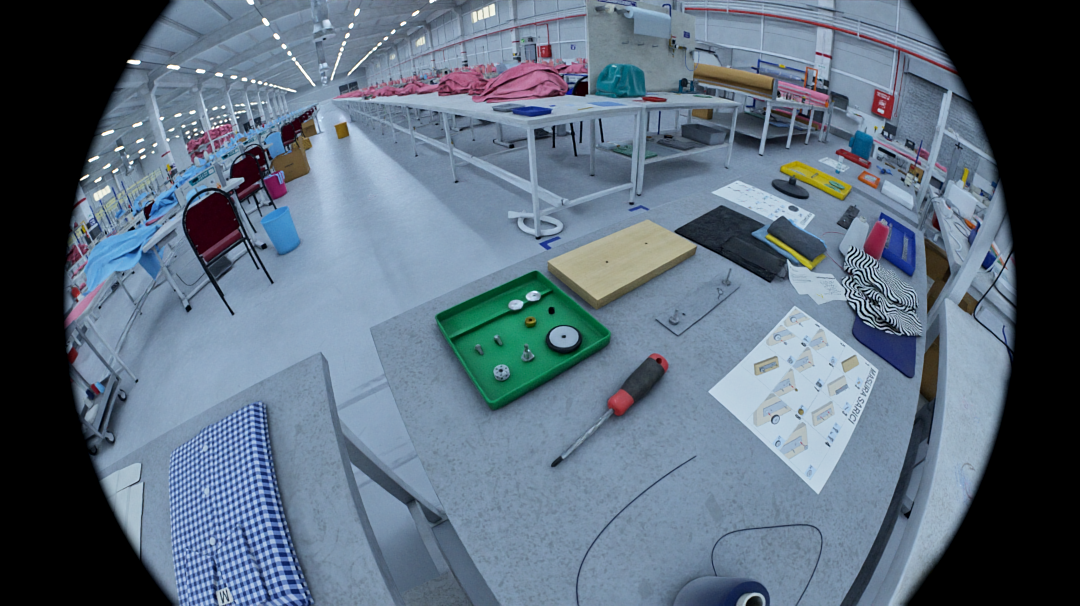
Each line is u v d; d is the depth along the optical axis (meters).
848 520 0.229
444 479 0.343
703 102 2.506
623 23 2.321
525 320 0.519
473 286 0.611
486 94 2.732
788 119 5.604
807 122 5.335
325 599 0.216
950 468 0.212
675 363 0.449
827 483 0.275
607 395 0.420
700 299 0.543
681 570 0.246
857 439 0.304
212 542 0.204
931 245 1.412
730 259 0.629
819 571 0.198
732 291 0.553
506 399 0.410
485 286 0.609
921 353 0.375
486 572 0.262
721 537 0.263
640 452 0.356
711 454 0.340
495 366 0.465
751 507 0.281
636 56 2.604
